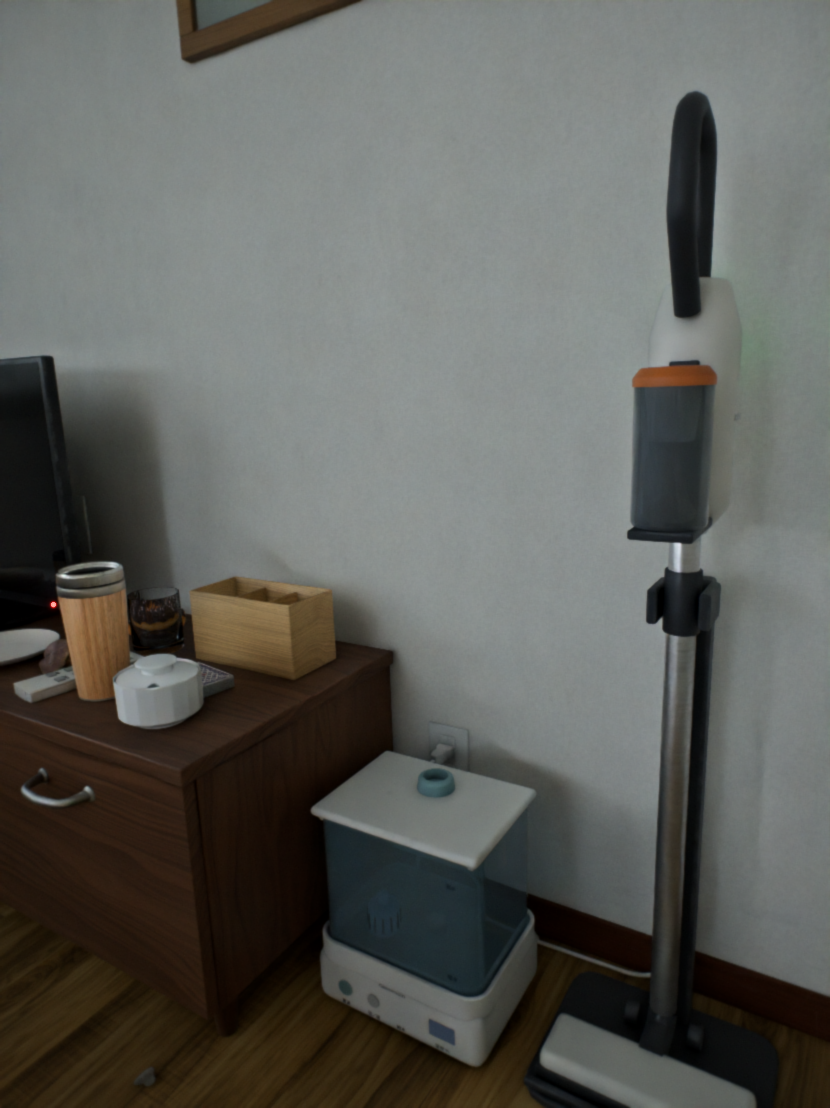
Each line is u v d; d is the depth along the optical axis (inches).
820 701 33.88
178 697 35.31
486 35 35.57
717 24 30.61
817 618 33.23
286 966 42.66
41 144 53.50
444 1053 36.71
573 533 38.43
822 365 31.15
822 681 33.66
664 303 28.49
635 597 37.41
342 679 41.42
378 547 45.15
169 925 35.22
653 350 28.92
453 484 41.54
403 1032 37.41
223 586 46.63
